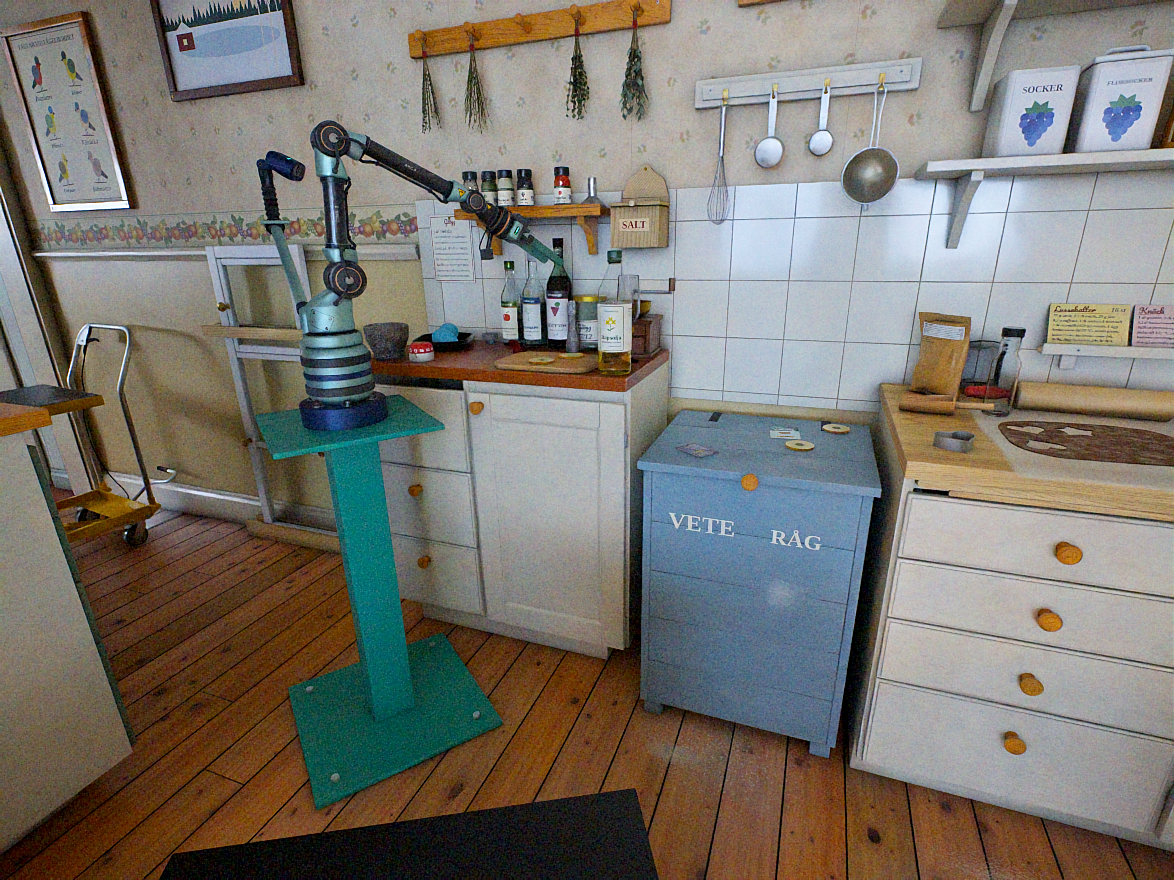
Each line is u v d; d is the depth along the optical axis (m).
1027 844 1.199
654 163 1.584
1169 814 1.072
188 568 2.280
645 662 1.498
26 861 1.196
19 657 1.111
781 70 1.419
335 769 1.379
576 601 1.637
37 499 1.112
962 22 1.257
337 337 1.208
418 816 1.277
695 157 1.544
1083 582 1.004
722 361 1.677
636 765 1.393
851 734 1.409
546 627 1.696
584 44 1.553
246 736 1.493
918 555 1.084
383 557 1.399
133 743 1.334
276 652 1.801
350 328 1.239
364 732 1.483
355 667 1.712
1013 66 1.270
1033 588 1.032
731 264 1.588
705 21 1.442
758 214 1.527
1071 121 1.202
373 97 1.806
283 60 1.860
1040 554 1.011
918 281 1.449
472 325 1.924
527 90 1.640
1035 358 1.414
